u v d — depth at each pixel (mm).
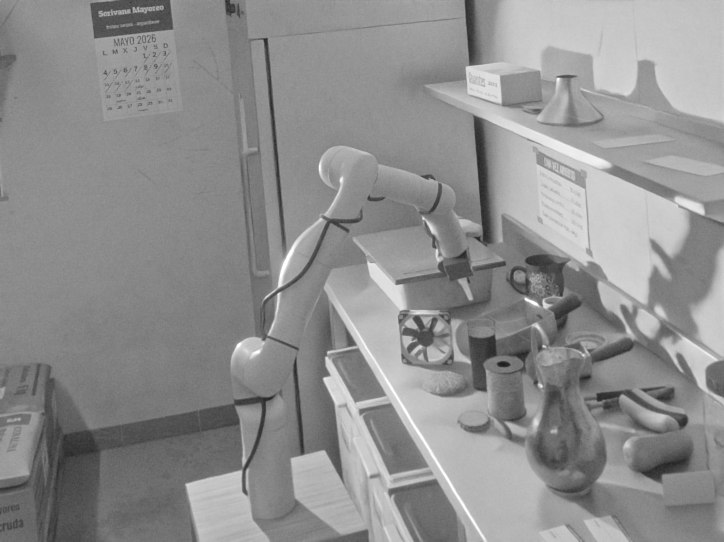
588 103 2146
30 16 3556
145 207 3677
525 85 2427
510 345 2145
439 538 2126
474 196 3090
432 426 1899
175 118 3689
